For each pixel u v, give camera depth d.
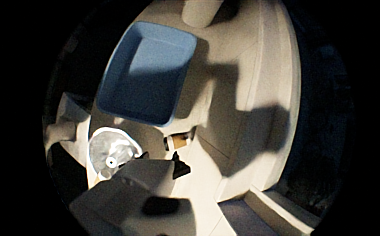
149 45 0.371
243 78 0.227
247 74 0.214
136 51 0.358
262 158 0.201
